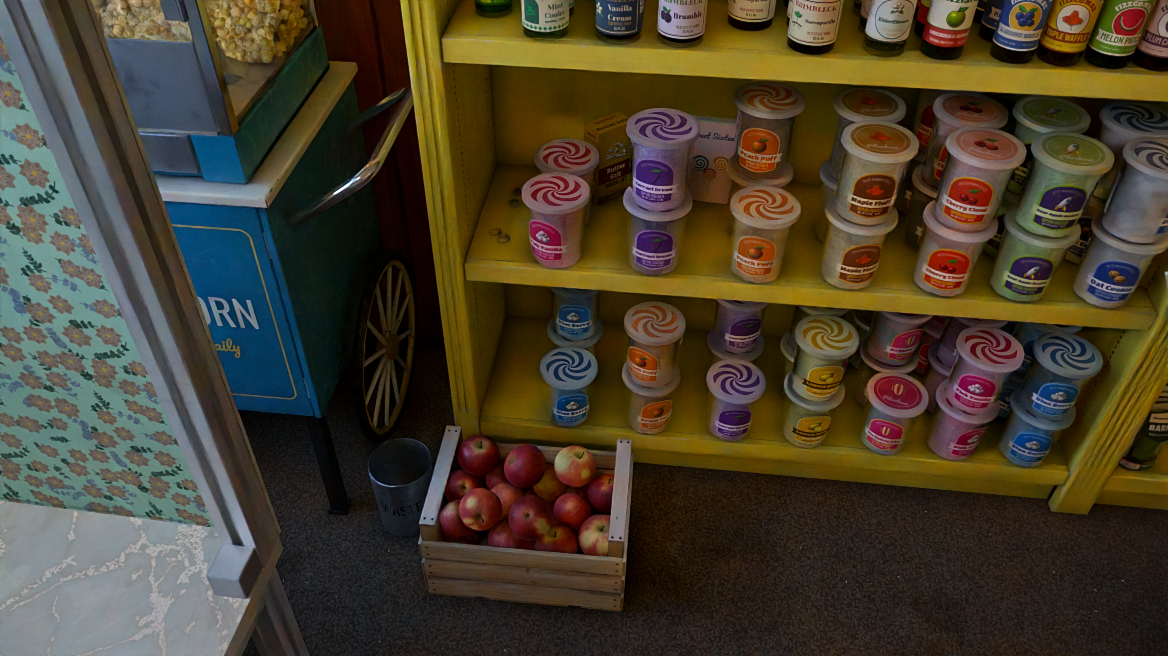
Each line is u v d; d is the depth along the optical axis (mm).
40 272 774
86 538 988
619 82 1774
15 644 895
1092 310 1576
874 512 1918
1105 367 1742
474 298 1798
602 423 1942
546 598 1736
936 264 1557
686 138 1457
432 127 1477
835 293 1614
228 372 1650
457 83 1518
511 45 1375
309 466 2005
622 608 1733
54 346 836
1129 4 1247
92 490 985
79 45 605
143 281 707
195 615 919
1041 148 1440
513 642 1693
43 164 696
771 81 1738
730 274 1644
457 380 1866
